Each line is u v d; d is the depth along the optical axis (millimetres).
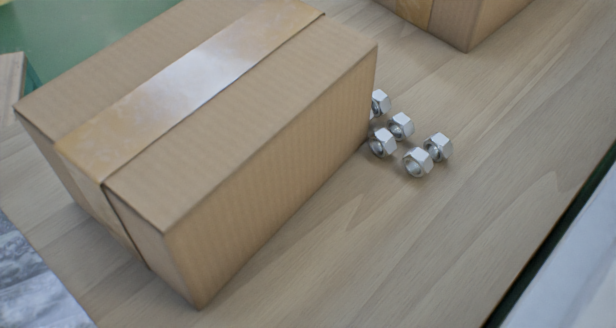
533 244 418
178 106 346
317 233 423
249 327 373
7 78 765
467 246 416
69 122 339
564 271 285
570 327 227
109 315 378
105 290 390
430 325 375
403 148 481
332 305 384
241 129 336
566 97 525
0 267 400
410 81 538
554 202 444
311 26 405
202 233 323
